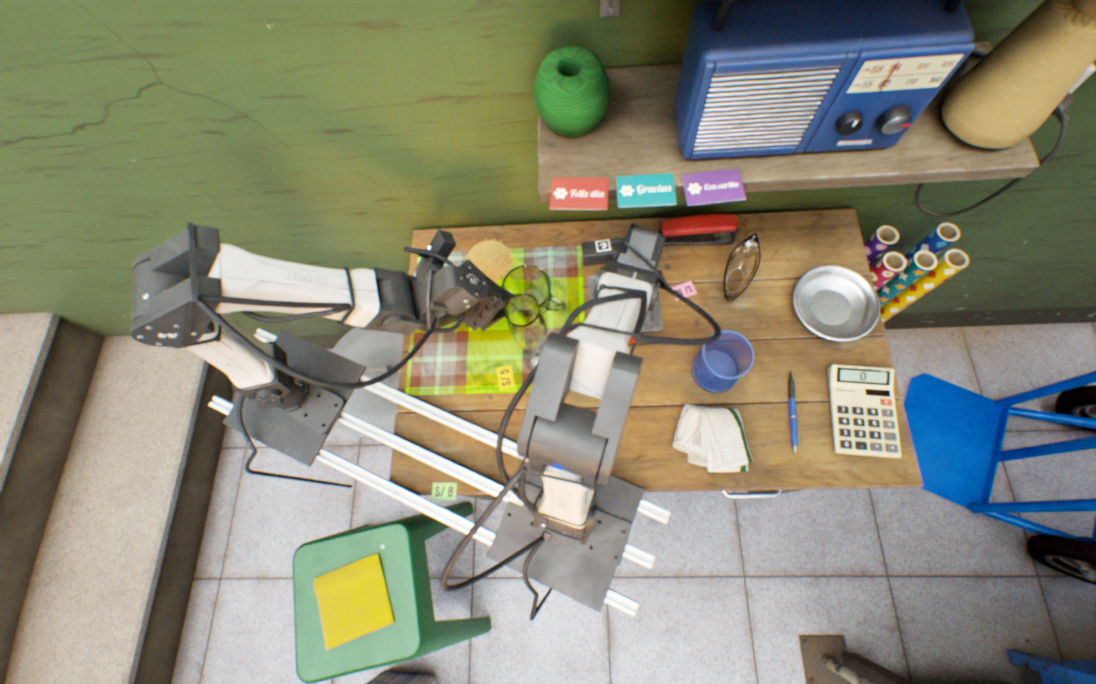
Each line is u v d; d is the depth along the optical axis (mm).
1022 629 1358
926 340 1639
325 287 610
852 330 899
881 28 480
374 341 1354
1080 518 1437
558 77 581
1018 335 1623
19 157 839
